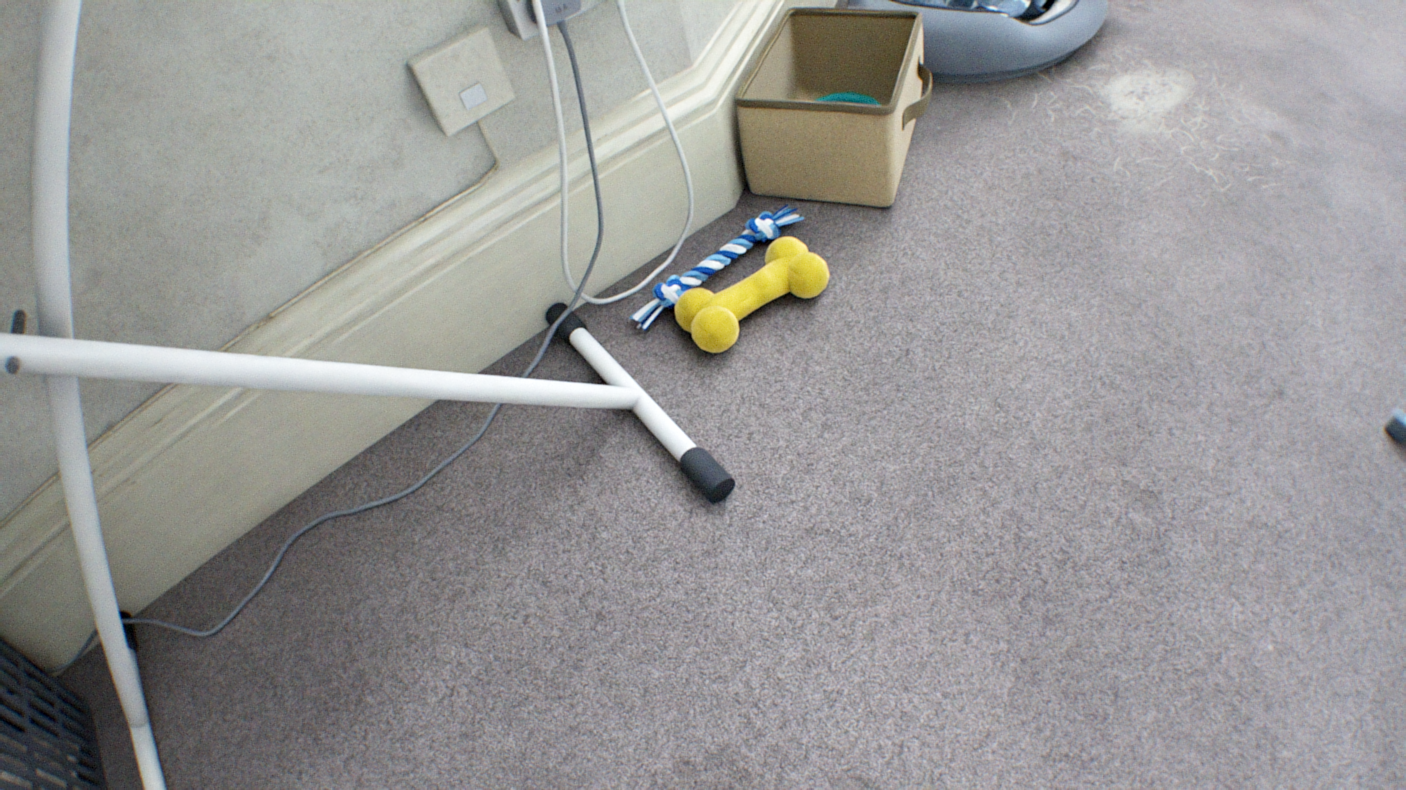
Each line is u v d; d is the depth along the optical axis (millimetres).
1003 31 987
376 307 754
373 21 591
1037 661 565
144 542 723
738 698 599
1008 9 1016
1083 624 574
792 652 615
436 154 711
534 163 784
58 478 628
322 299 722
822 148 886
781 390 789
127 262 573
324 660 690
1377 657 471
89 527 493
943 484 683
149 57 488
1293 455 612
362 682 668
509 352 906
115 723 676
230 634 727
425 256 757
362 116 640
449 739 620
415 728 631
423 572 734
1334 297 708
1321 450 606
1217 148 898
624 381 802
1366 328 672
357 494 815
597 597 682
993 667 570
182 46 501
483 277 815
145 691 697
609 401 754
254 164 602
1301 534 564
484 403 862
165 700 687
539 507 757
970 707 555
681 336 866
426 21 621
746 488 724
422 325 802
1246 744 474
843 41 1026
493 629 681
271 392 729
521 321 889
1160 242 812
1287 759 453
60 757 573
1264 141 891
